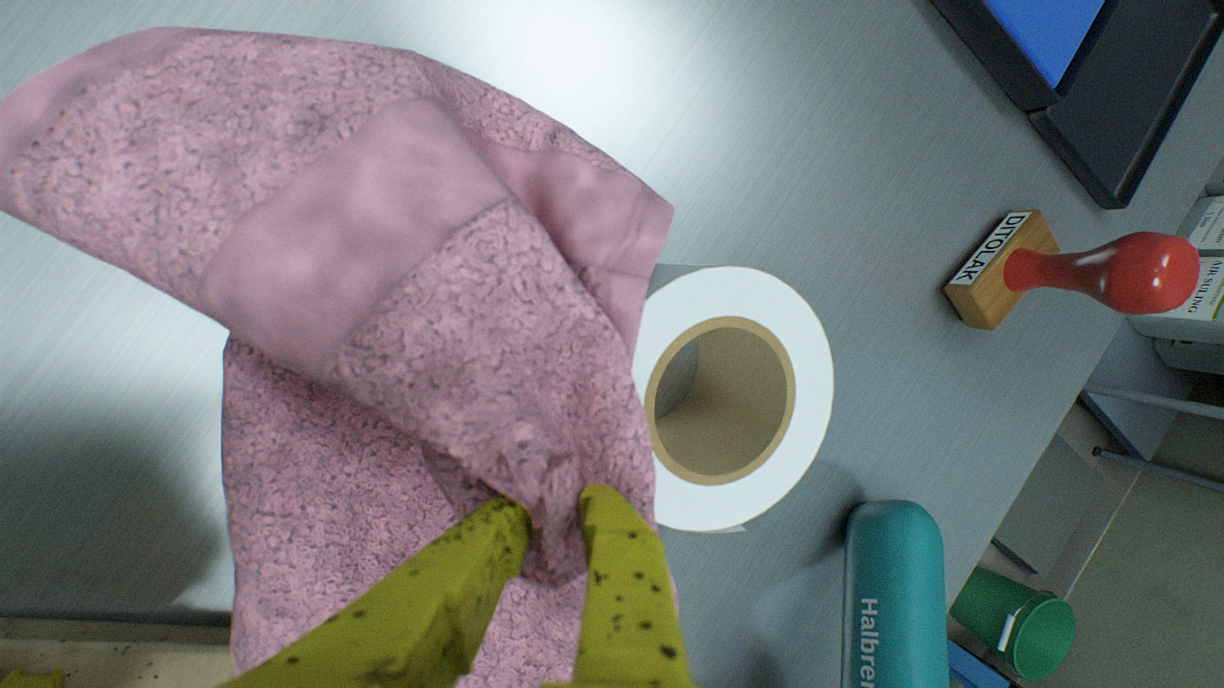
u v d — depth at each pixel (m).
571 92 0.171
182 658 0.147
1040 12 0.211
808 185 0.204
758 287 0.144
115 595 0.150
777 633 0.229
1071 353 0.266
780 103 0.195
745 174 0.195
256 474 0.136
